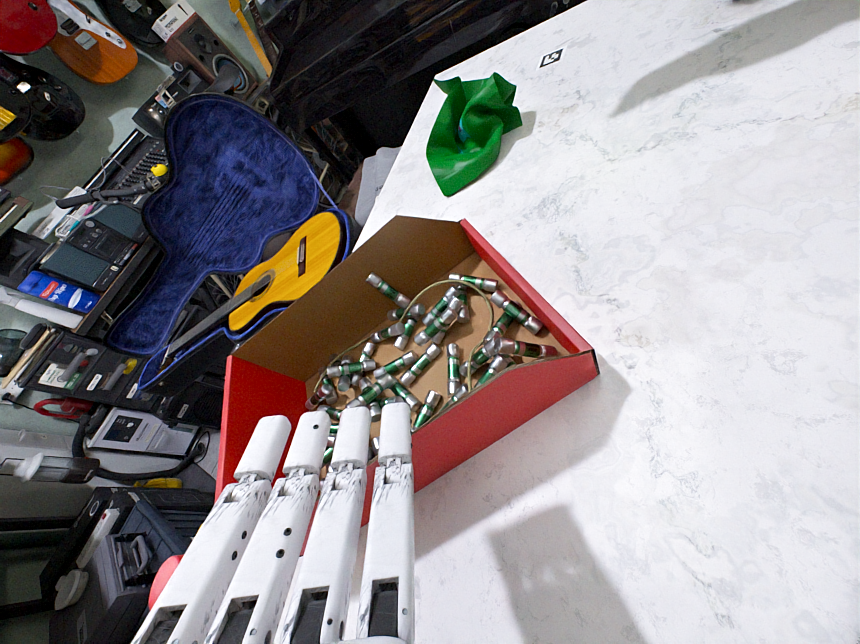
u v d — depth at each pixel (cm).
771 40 30.0
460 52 119.3
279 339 34.2
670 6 39.6
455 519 24.3
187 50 169.7
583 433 22.7
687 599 16.7
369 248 30.7
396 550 9.3
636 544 18.7
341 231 86.7
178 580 9.0
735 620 15.6
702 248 24.5
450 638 21.0
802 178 23.2
